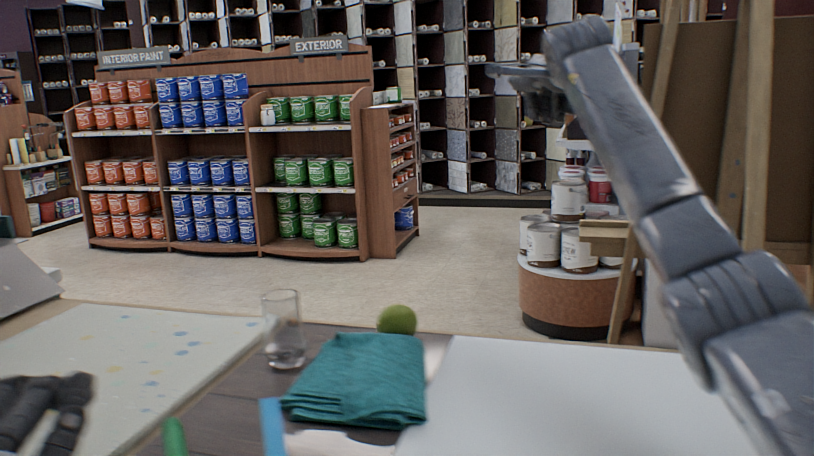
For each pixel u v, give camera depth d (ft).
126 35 23.798
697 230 1.962
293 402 2.539
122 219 15.855
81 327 3.520
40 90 26.735
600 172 10.733
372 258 14.237
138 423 2.445
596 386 2.632
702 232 1.951
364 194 13.836
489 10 18.297
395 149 13.821
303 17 19.899
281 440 1.902
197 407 2.606
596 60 2.502
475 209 18.744
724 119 4.264
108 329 3.473
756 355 1.422
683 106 4.305
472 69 19.581
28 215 17.834
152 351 3.154
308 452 2.254
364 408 2.390
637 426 2.322
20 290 3.902
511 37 17.642
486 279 12.417
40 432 2.435
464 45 18.078
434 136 20.238
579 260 9.021
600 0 17.239
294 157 14.868
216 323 3.485
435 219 17.720
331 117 14.038
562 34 2.605
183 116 14.499
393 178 14.179
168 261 14.811
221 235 14.952
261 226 14.648
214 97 14.127
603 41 2.577
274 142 15.124
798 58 3.956
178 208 15.140
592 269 9.079
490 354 2.984
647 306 8.934
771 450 1.223
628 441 2.232
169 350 3.157
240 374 2.886
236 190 14.481
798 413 1.197
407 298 11.585
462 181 19.205
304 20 19.858
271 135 14.971
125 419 2.490
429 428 2.385
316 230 14.086
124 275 13.865
